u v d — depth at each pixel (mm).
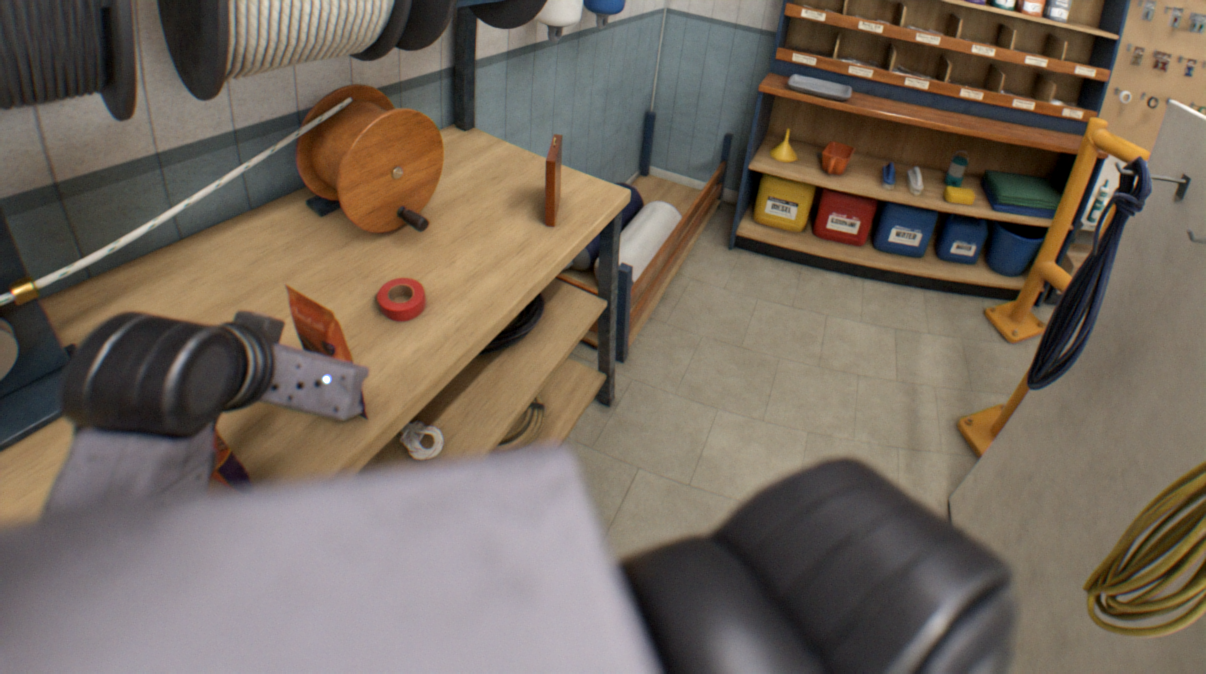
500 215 809
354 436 298
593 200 957
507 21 911
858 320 1747
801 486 123
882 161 2329
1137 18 2043
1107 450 514
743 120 2483
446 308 542
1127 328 626
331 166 565
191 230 415
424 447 506
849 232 2126
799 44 2375
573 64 1694
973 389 1377
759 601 77
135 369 101
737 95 2474
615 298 1079
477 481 71
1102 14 2076
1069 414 660
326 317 304
